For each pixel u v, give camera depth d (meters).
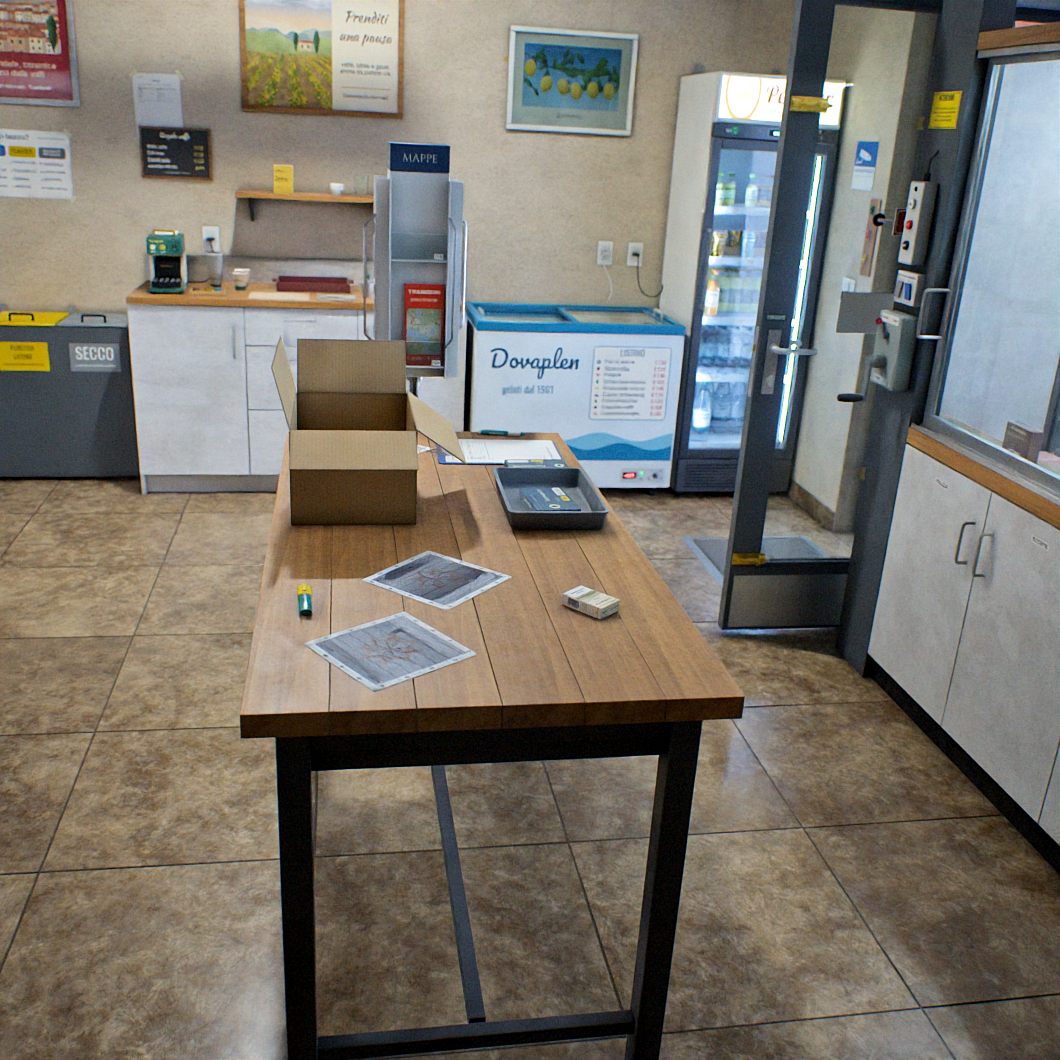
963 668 2.998
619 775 2.959
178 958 2.225
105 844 2.560
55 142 4.828
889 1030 2.141
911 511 3.268
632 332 4.943
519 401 4.972
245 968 2.209
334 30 4.847
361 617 1.802
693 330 4.998
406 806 2.772
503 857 2.597
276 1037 2.046
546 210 5.294
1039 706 2.668
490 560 2.072
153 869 2.485
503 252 5.333
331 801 2.775
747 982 2.247
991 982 2.280
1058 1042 2.130
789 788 2.941
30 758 2.883
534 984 2.211
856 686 3.526
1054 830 2.612
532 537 2.203
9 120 4.767
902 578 3.324
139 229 5.018
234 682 3.335
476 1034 1.842
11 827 2.601
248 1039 2.037
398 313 3.128
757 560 3.734
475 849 2.620
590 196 5.305
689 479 5.266
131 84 4.796
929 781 3.009
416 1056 2.025
